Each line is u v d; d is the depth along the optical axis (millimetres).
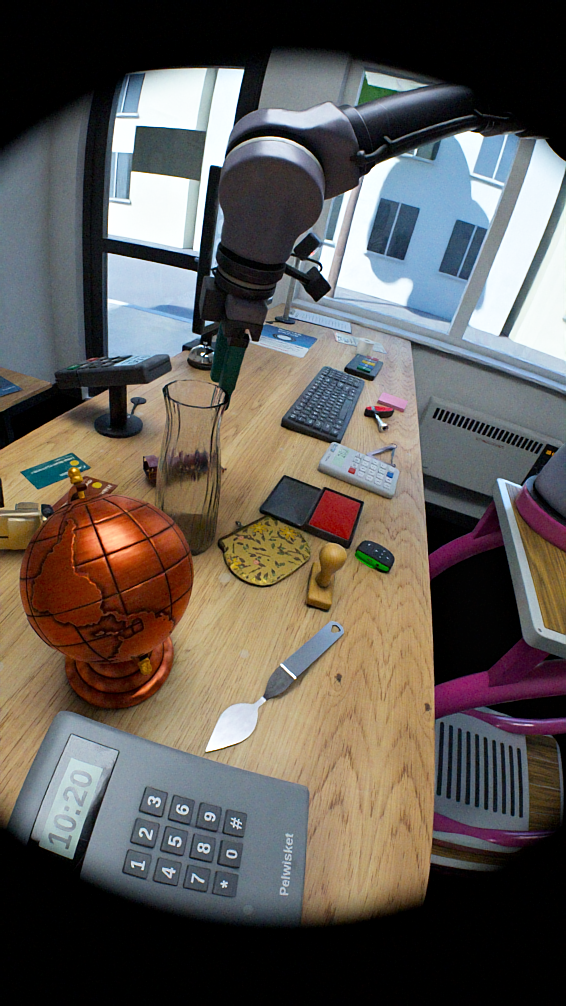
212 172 635
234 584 457
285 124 266
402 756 334
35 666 329
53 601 223
